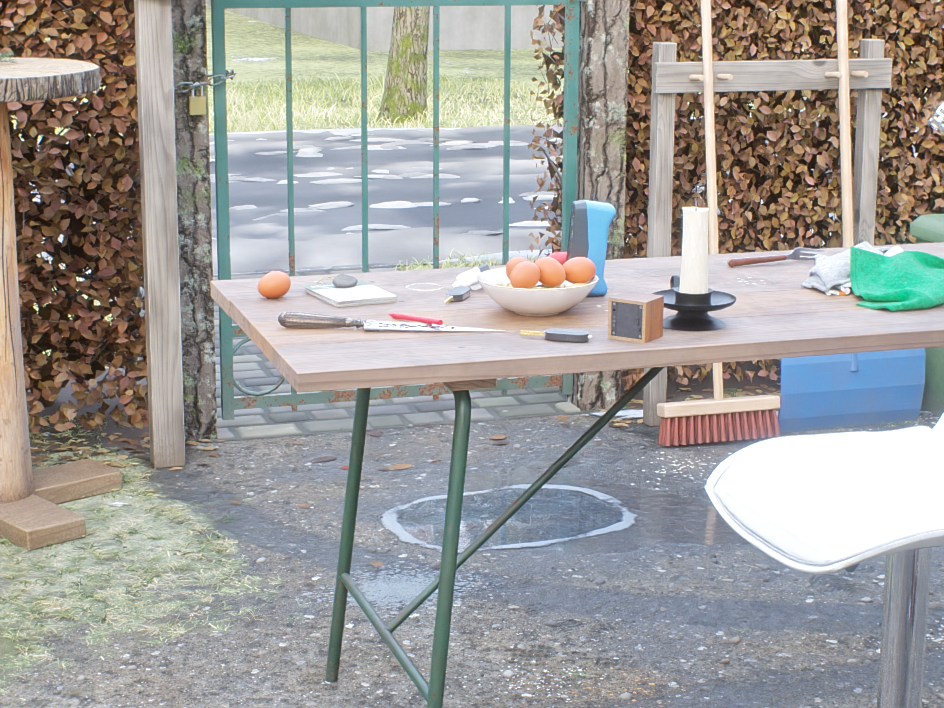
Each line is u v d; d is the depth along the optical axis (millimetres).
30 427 4958
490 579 4005
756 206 5510
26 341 4919
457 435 2770
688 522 4386
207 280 4939
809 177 5465
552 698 3400
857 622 3771
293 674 3500
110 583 3964
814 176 5488
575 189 5210
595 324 2927
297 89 15165
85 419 5006
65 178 4895
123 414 4993
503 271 3082
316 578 4005
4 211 4236
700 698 3403
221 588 3942
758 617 3796
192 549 4182
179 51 4785
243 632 3702
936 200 5606
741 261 3405
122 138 5151
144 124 4582
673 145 5031
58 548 4182
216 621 3759
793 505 2148
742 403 5035
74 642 3646
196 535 4253
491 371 2695
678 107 5335
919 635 2225
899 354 5174
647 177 5403
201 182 4877
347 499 3351
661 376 5173
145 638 3669
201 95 4814
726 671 3525
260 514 4427
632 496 4579
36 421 5034
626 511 4449
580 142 5211
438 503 4517
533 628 3732
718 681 3479
